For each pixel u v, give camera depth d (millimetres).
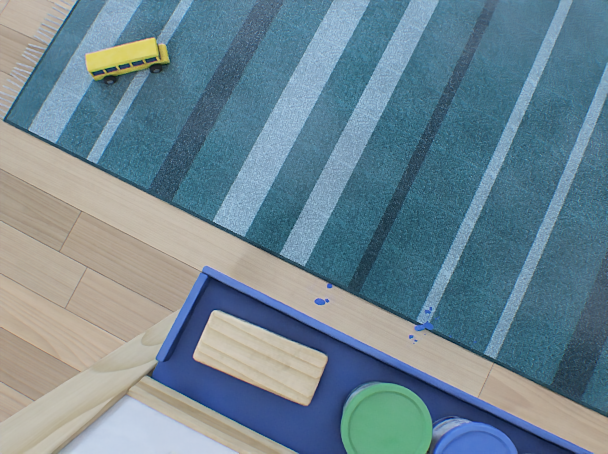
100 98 1001
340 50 1015
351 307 952
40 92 1003
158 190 976
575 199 975
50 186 982
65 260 963
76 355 939
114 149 987
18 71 1015
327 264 958
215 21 1023
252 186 977
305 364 481
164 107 999
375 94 1003
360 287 952
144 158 985
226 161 984
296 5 1028
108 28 1022
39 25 1029
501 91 1004
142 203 978
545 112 999
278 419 503
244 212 971
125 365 491
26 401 927
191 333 514
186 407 472
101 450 370
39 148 993
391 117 996
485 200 974
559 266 957
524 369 932
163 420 445
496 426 502
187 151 987
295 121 995
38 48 1022
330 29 1021
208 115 996
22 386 931
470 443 432
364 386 483
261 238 964
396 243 963
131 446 391
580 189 978
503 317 945
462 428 432
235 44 1017
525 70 1011
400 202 974
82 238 969
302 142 989
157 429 428
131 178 979
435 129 993
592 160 986
